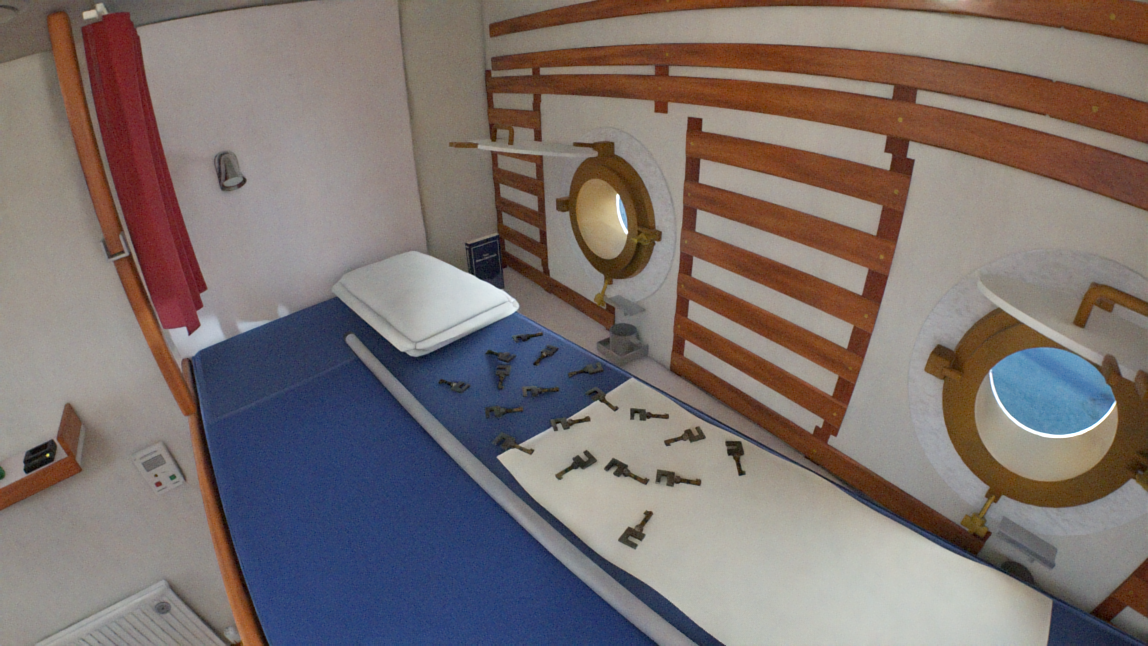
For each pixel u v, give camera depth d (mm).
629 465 686
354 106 1090
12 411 712
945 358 536
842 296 679
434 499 631
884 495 699
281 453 700
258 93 914
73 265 763
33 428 759
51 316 749
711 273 904
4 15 325
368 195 1210
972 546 573
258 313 1100
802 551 536
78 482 868
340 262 1221
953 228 512
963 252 510
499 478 670
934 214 529
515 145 839
